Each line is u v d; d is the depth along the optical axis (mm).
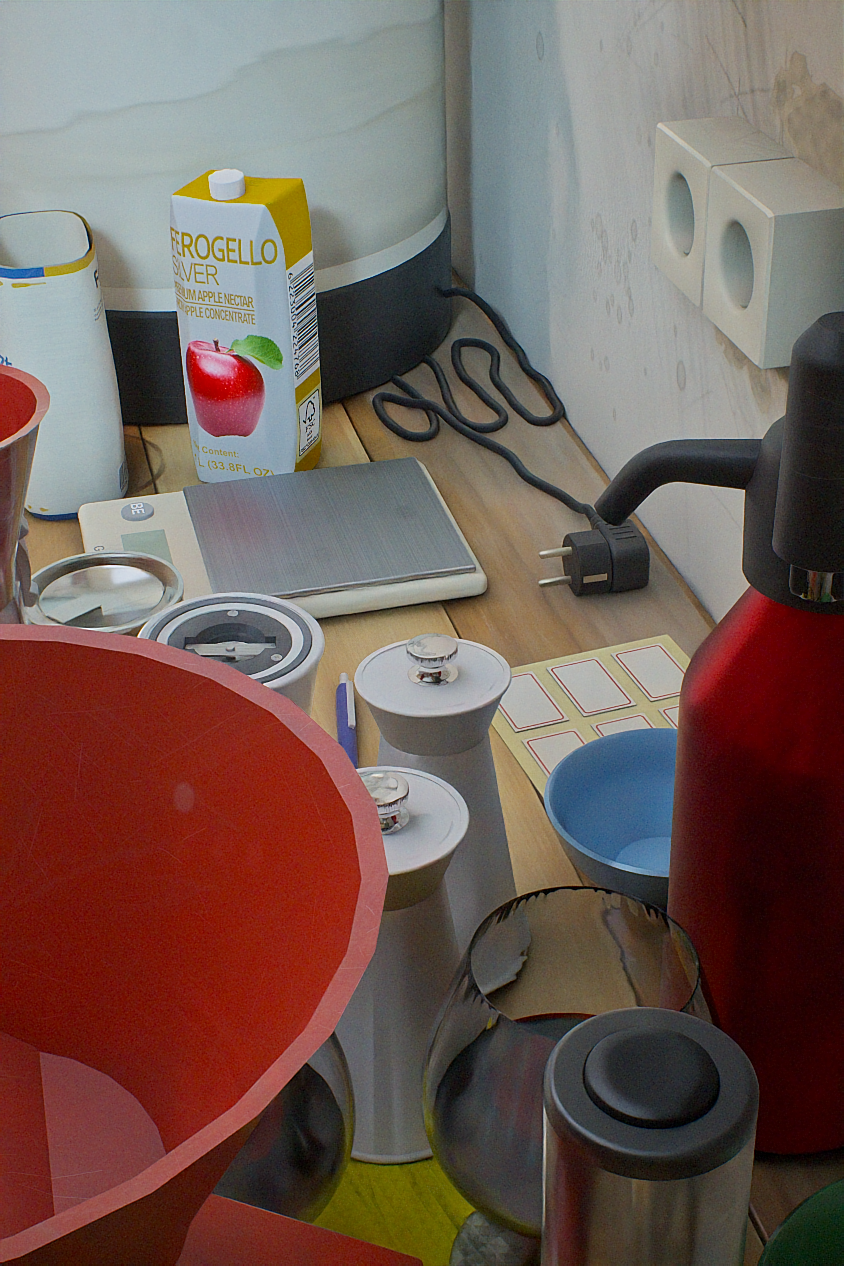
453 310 1437
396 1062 681
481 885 760
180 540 1095
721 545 1021
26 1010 416
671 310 1045
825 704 599
